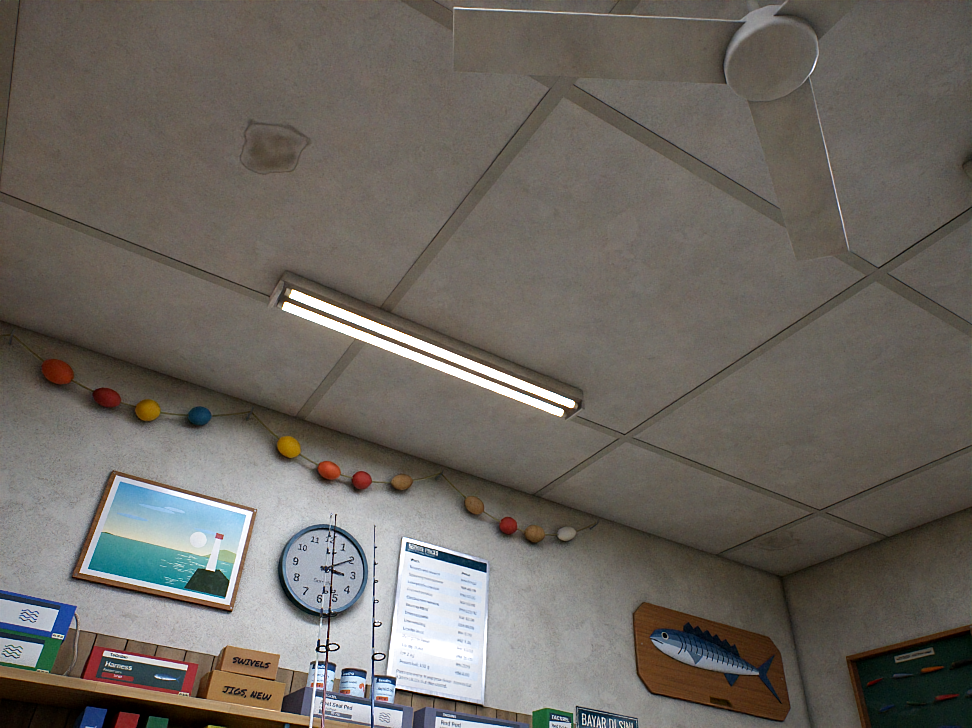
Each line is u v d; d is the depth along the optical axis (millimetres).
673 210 2210
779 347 2698
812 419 3059
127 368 2934
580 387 2951
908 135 1971
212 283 2557
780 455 3297
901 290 2430
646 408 3049
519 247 2358
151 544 2646
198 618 2621
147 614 2543
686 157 2052
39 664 2102
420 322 2675
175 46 1860
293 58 1872
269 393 3083
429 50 1838
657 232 2282
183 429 2931
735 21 1393
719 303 2525
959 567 3546
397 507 3262
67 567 2488
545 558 3547
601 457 3371
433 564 3198
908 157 2025
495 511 3530
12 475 2537
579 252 2364
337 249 2400
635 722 3351
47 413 2695
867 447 3212
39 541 2482
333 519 3076
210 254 2445
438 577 3180
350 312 2577
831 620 4020
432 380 2958
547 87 1905
